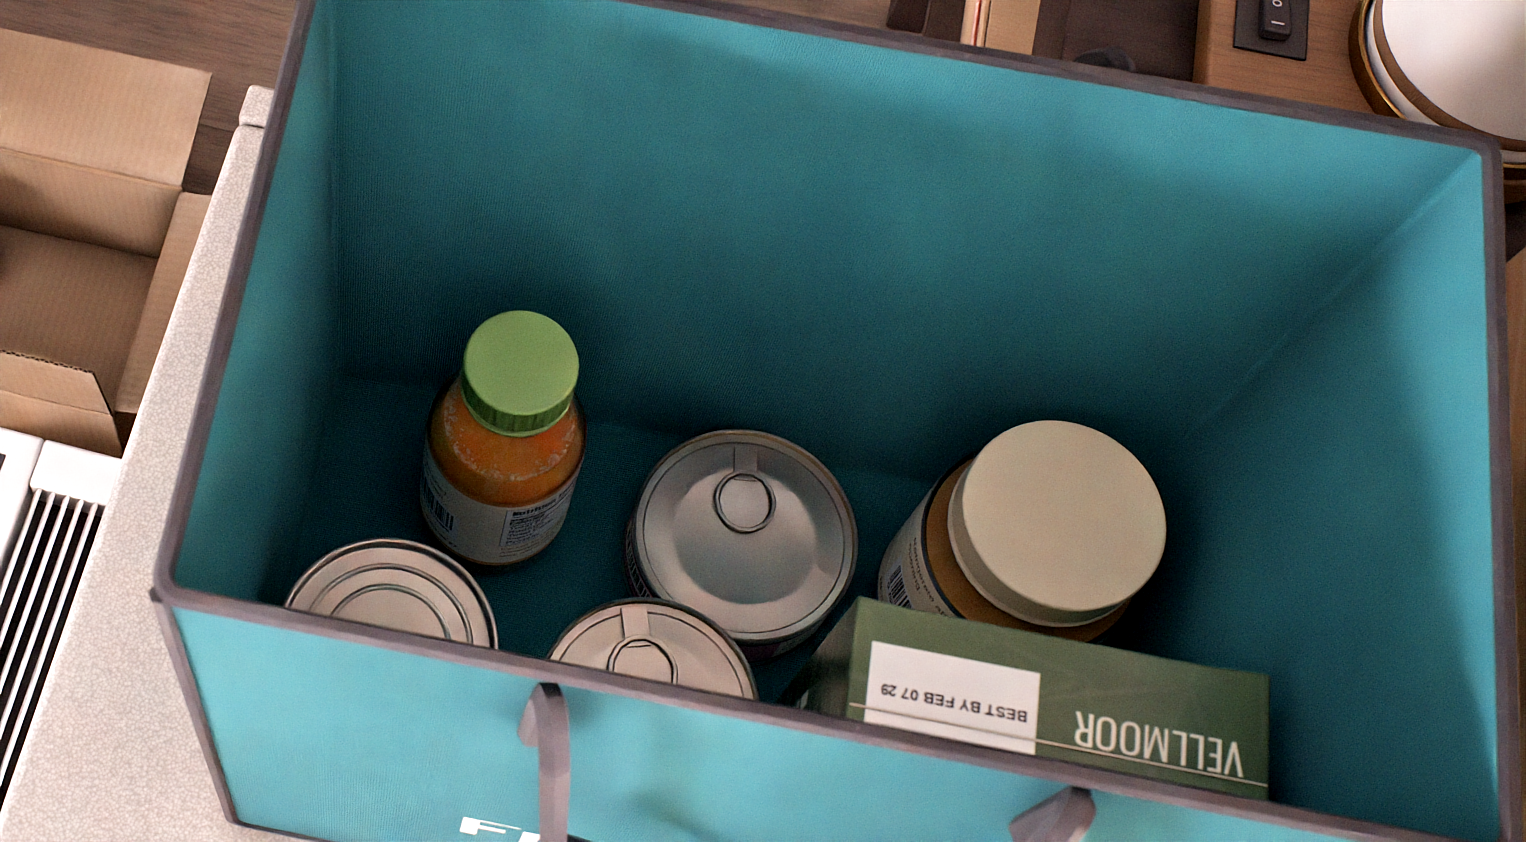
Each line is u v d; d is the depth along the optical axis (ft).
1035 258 2.180
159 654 2.665
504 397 2.256
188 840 2.568
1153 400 2.414
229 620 1.697
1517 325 2.176
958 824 1.834
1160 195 2.026
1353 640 1.928
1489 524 1.718
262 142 1.844
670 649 2.310
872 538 2.716
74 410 5.535
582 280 2.428
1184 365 2.323
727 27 1.919
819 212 2.183
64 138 5.825
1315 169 1.935
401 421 2.779
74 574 4.345
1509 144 3.244
